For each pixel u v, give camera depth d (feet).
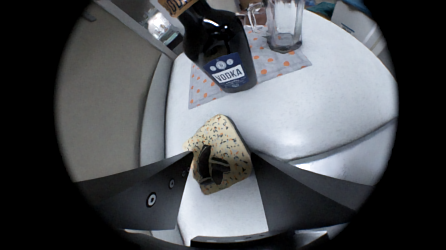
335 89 0.261
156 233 0.213
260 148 0.341
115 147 0.343
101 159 0.245
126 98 0.512
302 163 0.222
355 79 0.215
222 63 0.270
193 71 0.755
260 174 0.219
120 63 0.509
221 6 2.452
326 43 0.317
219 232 0.251
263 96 0.408
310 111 0.295
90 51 0.272
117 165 0.309
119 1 2.513
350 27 0.959
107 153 0.288
